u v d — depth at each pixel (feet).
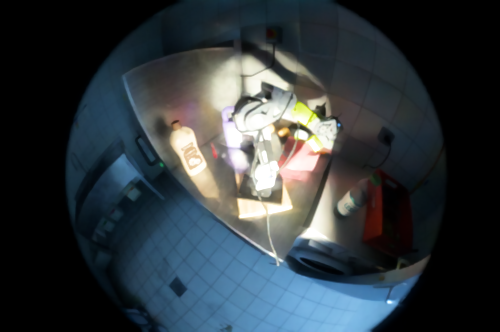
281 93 0.654
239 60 1.955
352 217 1.434
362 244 1.159
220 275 3.020
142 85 0.895
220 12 1.000
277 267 3.202
